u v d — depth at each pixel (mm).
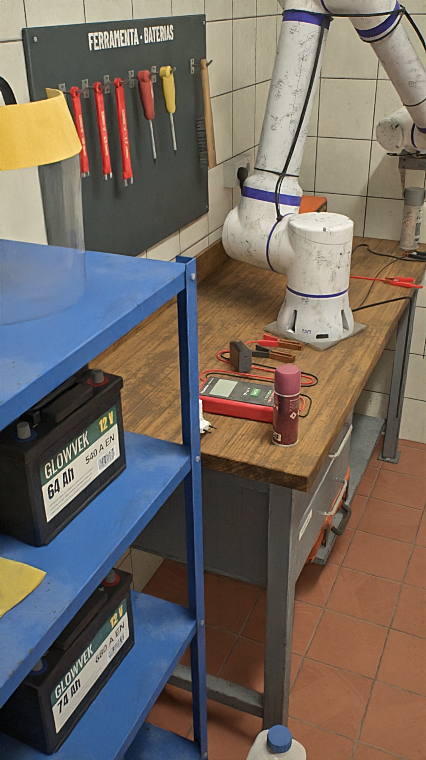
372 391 3019
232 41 2186
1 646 904
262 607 2235
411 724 1874
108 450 1176
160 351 1822
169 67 1741
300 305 1824
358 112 2559
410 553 2440
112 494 1174
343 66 2512
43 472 1028
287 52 1768
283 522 1452
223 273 2318
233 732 1860
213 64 2095
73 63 1469
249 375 1696
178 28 1839
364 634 2137
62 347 873
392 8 1698
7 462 1007
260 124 2522
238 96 2302
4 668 874
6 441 999
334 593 2283
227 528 1590
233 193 2409
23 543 1072
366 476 2828
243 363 1697
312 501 1622
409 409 2986
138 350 1828
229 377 1694
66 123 909
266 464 1382
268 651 1636
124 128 1616
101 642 1286
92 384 1139
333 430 1488
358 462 2619
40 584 997
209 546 1637
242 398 1525
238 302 2101
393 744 1825
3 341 890
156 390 1644
